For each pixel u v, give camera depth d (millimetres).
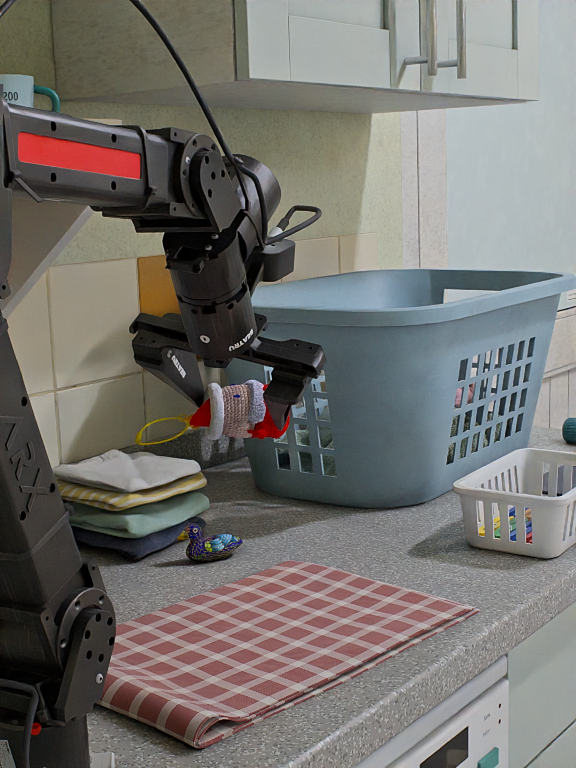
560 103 2508
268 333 1384
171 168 793
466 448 1468
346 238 1865
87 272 1427
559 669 1208
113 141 731
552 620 1182
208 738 821
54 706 696
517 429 1708
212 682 910
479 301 1357
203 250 851
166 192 784
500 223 2328
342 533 1301
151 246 1515
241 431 997
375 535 1289
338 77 1308
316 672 917
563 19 2489
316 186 1793
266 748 812
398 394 1333
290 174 1738
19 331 1349
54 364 1398
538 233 2471
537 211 2459
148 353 961
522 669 1134
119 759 803
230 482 1538
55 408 1405
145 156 757
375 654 949
